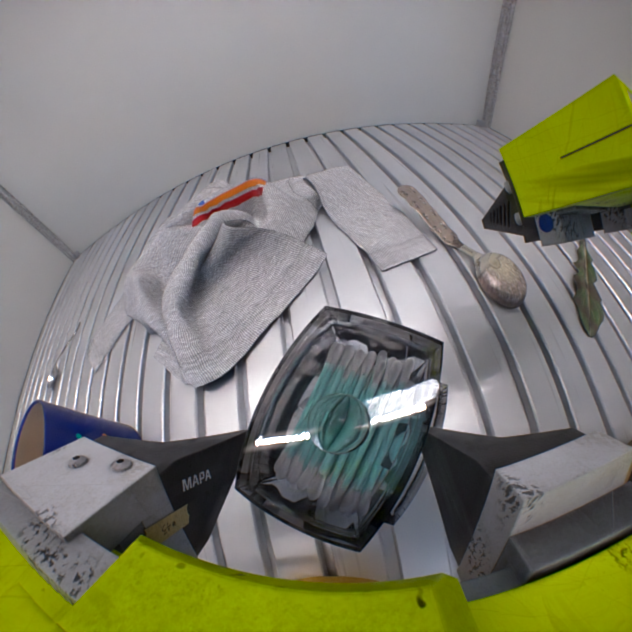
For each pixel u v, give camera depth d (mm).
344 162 320
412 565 92
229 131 372
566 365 125
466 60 244
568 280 156
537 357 137
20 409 236
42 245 357
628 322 115
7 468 171
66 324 307
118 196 402
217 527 134
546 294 161
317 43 235
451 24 185
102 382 212
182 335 167
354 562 101
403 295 188
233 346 188
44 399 231
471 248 198
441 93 324
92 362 228
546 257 178
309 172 320
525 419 119
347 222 239
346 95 340
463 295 177
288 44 231
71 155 261
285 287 211
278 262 219
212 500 61
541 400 121
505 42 184
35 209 303
